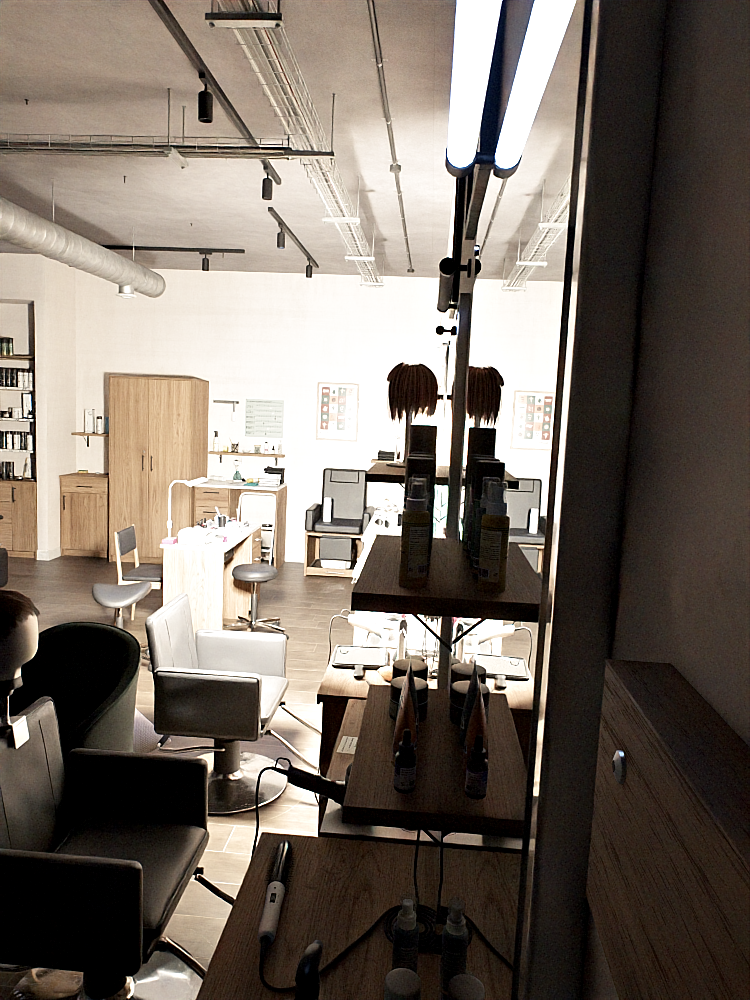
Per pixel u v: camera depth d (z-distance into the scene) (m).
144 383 7.826
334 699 2.502
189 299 8.260
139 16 2.749
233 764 3.511
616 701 0.191
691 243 0.207
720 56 0.192
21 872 1.870
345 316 8.149
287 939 1.358
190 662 3.628
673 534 0.209
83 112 3.719
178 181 4.844
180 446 7.878
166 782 2.414
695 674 0.187
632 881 0.170
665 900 0.148
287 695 4.651
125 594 4.883
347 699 2.498
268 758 3.792
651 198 0.248
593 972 0.270
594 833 0.207
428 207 5.209
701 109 0.204
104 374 8.439
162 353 8.358
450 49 2.897
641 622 0.234
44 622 5.897
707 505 0.185
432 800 1.151
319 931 1.382
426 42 2.850
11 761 2.128
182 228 6.199
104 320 8.364
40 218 4.617
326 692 2.521
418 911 1.443
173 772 2.411
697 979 0.130
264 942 1.302
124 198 5.326
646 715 0.168
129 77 3.284
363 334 8.158
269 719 3.281
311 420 8.318
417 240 6.261
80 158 4.456
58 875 1.861
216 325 8.272
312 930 1.384
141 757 2.426
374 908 1.451
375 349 8.167
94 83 3.364
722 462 0.177
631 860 0.171
